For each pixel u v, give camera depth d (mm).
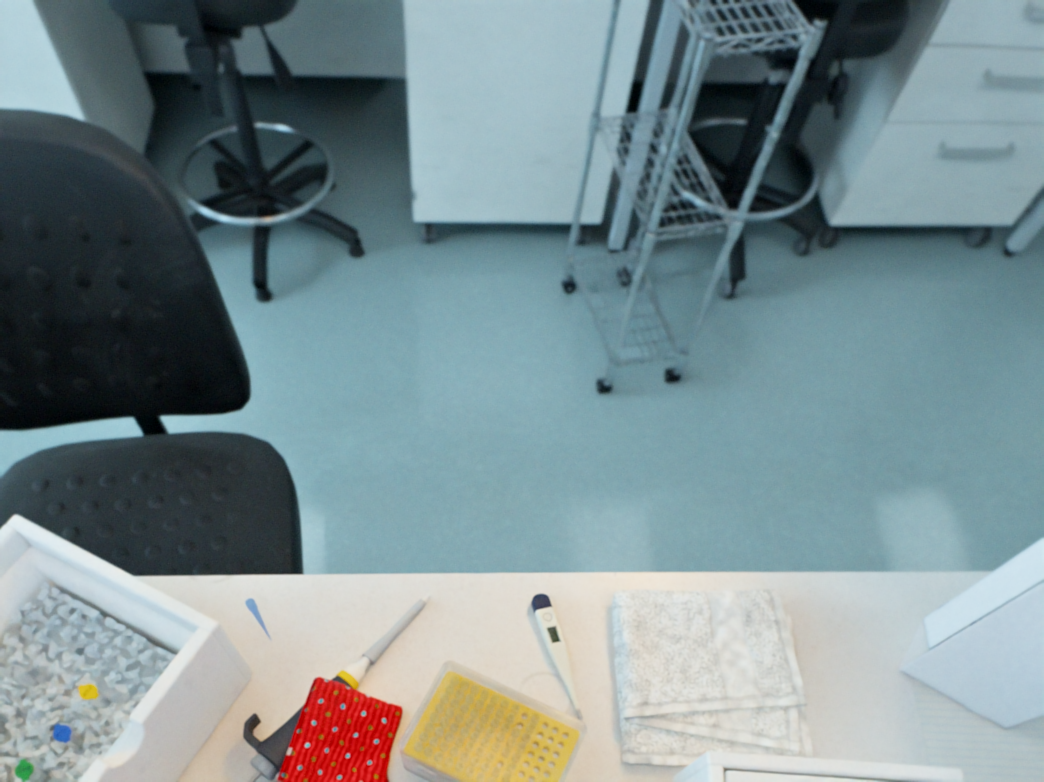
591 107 1759
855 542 1741
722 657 596
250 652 604
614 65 1677
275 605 622
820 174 2110
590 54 1655
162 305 765
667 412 1886
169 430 1820
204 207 1873
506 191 1949
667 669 589
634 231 2165
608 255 2120
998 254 2164
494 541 1713
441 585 634
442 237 2132
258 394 1874
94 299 763
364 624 617
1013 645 520
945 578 651
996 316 2060
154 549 929
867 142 1883
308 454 1801
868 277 2112
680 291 2068
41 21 1580
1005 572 538
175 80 2398
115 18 1944
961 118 1807
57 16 1644
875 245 2168
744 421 1882
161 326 787
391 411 1862
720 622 606
